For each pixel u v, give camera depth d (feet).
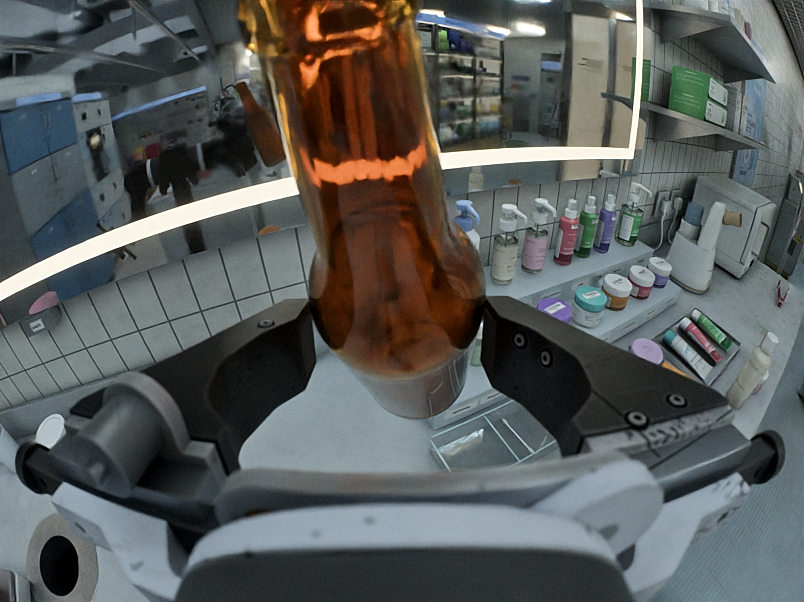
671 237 3.447
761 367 1.323
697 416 0.175
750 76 2.138
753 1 1.985
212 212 1.409
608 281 2.155
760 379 1.362
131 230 1.263
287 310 0.376
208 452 0.166
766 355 1.304
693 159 2.987
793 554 1.826
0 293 0.976
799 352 5.210
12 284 1.008
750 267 2.966
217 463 0.174
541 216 2.029
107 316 1.489
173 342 1.755
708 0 1.347
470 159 1.804
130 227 1.254
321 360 2.144
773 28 2.548
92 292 1.388
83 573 0.854
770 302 2.383
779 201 7.094
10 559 0.660
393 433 1.716
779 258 8.230
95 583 0.839
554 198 2.373
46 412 1.455
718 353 1.902
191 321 1.748
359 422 1.775
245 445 1.642
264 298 1.878
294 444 1.661
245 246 1.683
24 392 1.349
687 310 2.373
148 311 1.599
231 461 0.188
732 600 1.912
